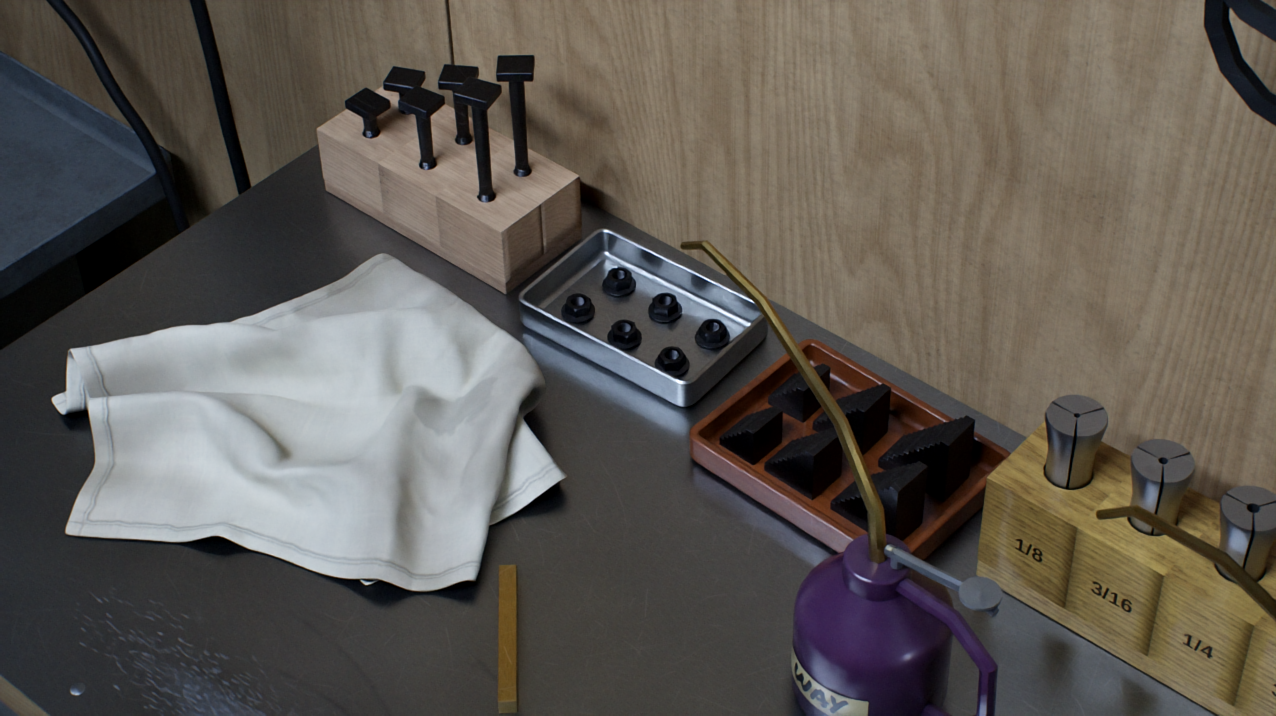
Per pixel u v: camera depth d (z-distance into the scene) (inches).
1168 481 44.30
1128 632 46.32
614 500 50.47
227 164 69.76
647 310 54.85
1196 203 44.72
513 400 50.66
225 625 48.04
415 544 49.26
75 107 72.27
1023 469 46.83
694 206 55.42
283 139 66.73
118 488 50.74
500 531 49.86
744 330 53.16
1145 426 49.03
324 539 49.51
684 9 51.78
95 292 55.87
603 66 54.86
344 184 57.79
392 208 56.87
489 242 54.75
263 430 50.79
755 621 47.87
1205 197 44.48
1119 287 47.34
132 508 50.34
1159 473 44.46
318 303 55.33
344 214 57.88
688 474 51.01
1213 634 44.63
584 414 52.46
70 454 51.82
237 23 64.98
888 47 48.08
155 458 51.36
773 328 42.93
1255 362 45.92
